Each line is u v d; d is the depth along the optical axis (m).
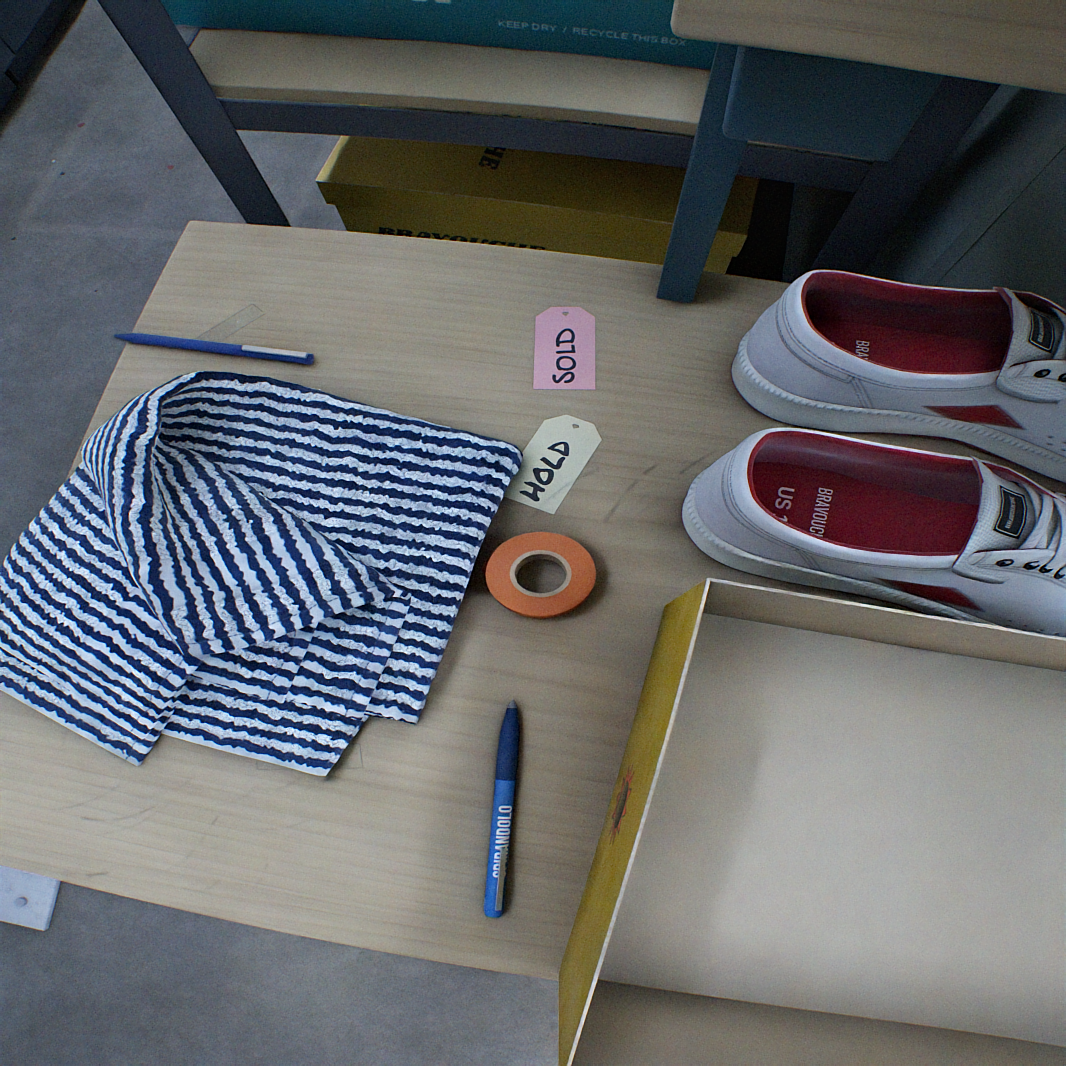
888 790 0.398
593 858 0.391
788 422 0.447
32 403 1.398
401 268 0.486
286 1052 1.096
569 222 0.616
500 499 0.425
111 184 1.538
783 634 0.421
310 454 0.435
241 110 0.444
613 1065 0.281
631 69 0.422
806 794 0.398
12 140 1.582
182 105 0.440
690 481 0.446
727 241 0.602
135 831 0.396
